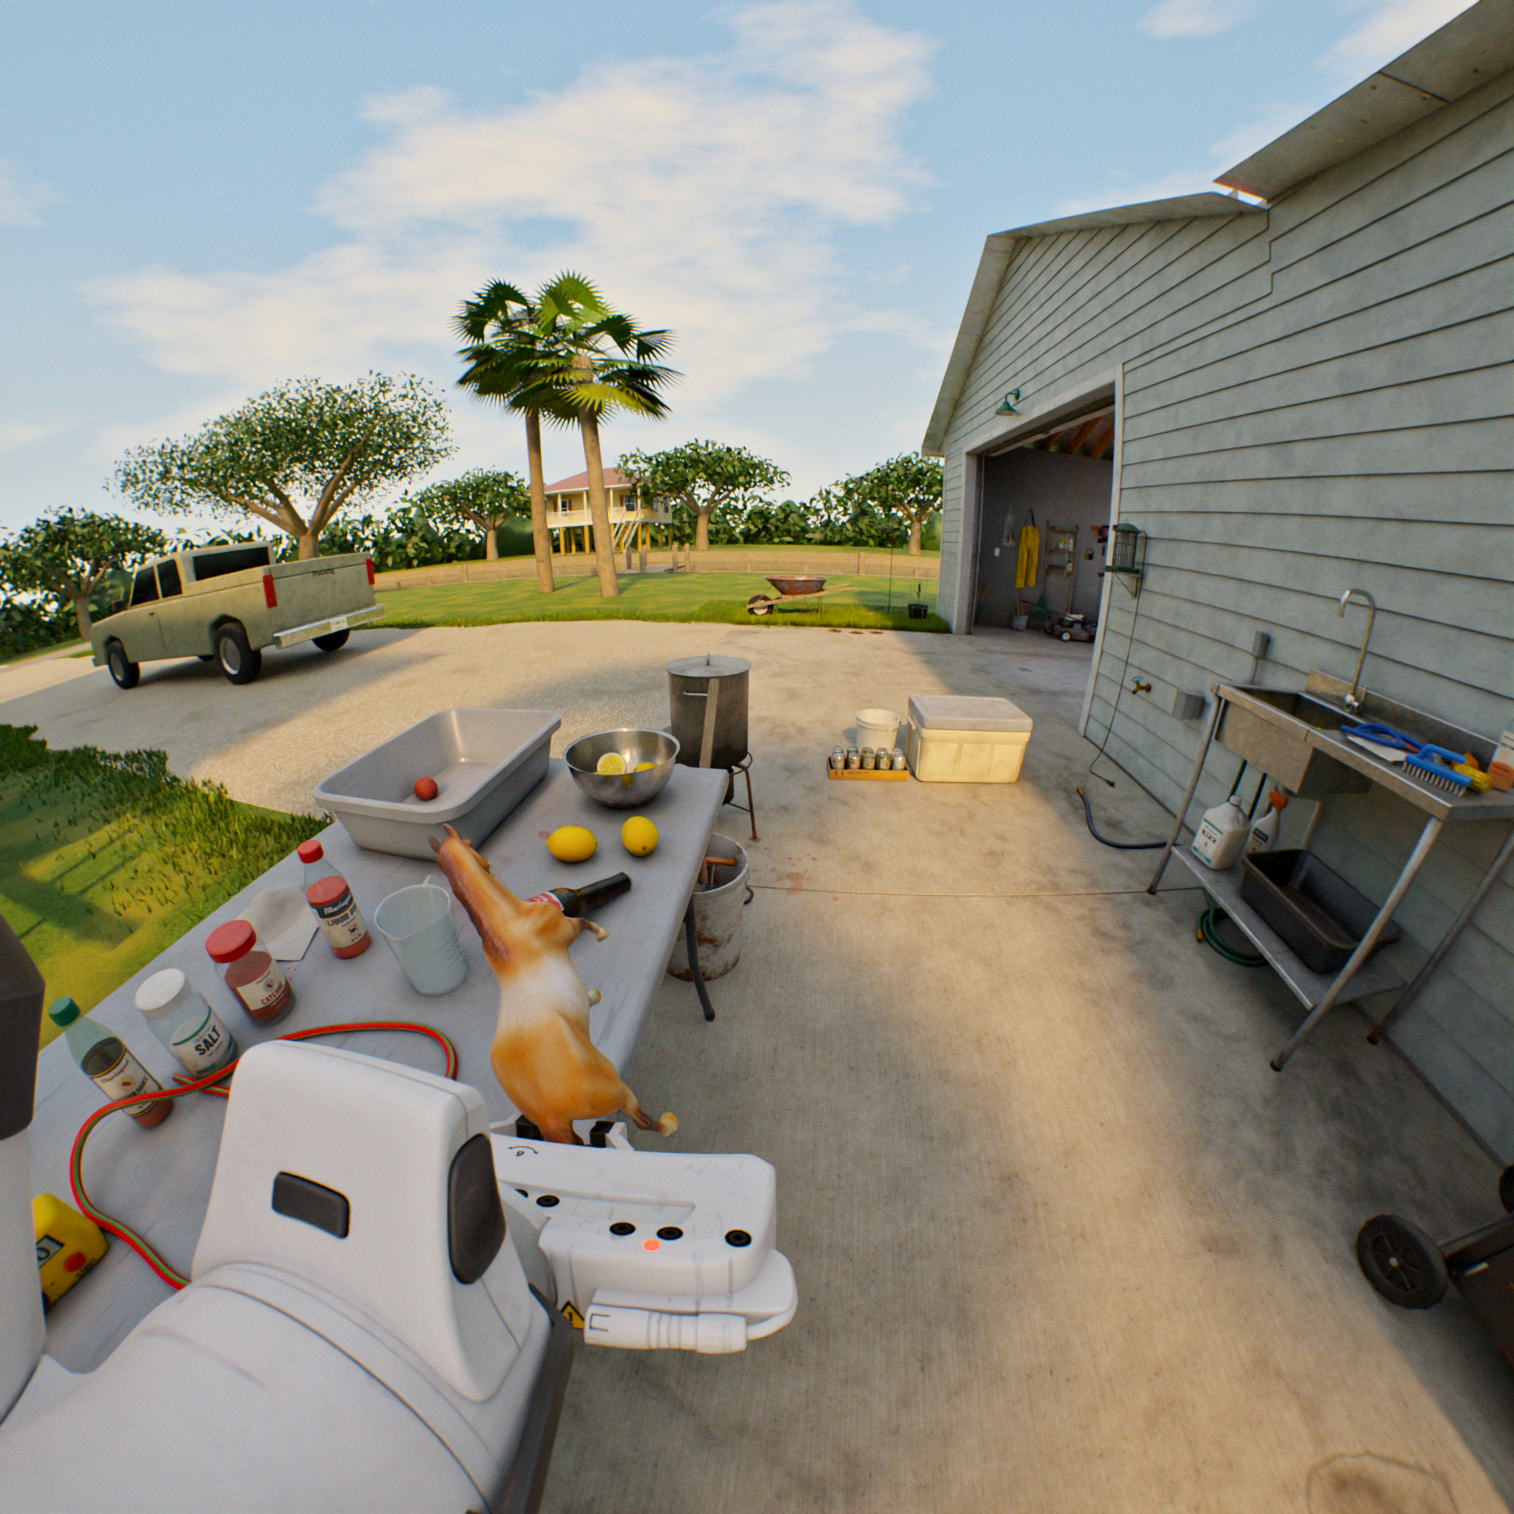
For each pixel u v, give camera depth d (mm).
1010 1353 467
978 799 2441
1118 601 2711
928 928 1620
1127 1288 513
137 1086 262
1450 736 702
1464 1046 524
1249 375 1341
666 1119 264
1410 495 777
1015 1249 651
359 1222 61
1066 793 2451
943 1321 548
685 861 810
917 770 2626
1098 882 1750
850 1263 683
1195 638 1999
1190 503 1928
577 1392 447
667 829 899
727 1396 457
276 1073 77
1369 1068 713
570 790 1033
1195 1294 455
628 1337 81
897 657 5283
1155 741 2342
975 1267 635
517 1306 69
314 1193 62
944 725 2477
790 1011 1330
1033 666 5046
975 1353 481
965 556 6238
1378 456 859
